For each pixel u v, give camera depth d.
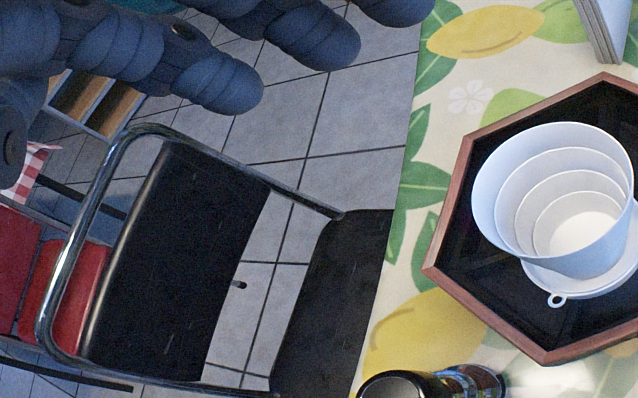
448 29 0.507
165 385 0.554
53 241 1.372
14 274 0.974
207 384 0.600
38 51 0.074
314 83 1.842
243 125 1.942
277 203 1.588
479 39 0.473
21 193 1.302
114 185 2.267
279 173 1.666
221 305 0.626
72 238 0.536
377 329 0.355
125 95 2.628
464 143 0.348
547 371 0.255
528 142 0.216
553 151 0.219
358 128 1.579
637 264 0.215
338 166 1.533
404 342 0.334
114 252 0.557
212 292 0.621
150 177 0.604
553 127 0.205
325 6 0.103
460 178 0.333
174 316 0.575
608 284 0.214
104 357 0.491
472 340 0.305
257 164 1.757
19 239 1.017
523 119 0.332
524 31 0.444
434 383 0.218
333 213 0.814
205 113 2.155
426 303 0.346
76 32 0.080
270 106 1.913
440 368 0.304
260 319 1.340
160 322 0.560
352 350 0.652
